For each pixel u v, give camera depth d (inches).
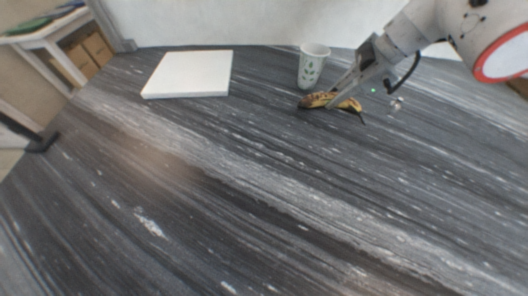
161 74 18.39
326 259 9.24
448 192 11.67
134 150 13.21
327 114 16.21
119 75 19.61
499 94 20.65
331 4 20.42
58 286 7.76
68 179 11.50
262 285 8.48
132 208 10.55
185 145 13.63
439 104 18.06
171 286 8.28
